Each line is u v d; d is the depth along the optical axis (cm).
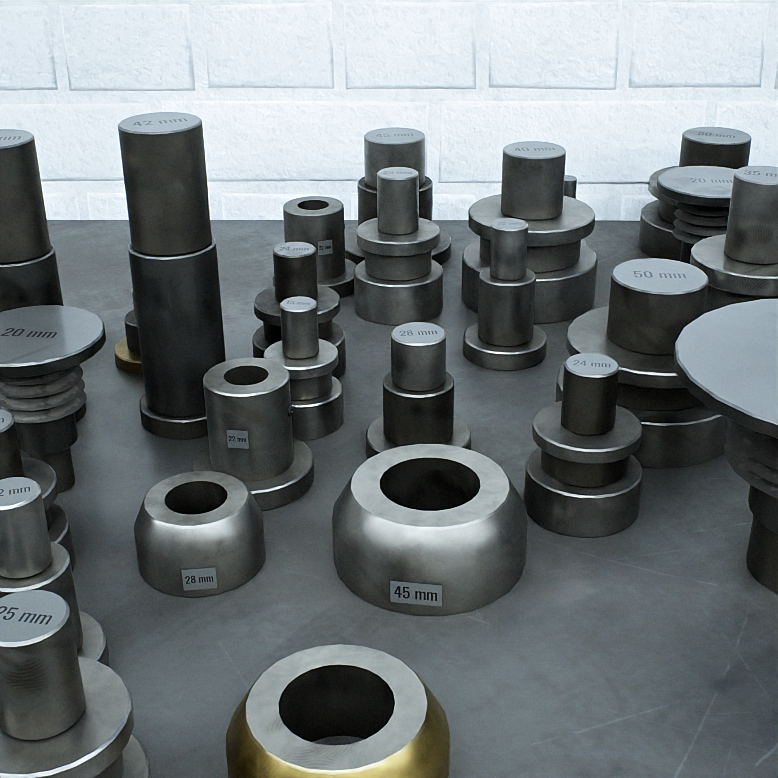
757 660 46.8
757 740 42.8
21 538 42.6
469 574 48.8
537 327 73.2
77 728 35.8
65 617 34.7
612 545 54.1
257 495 56.4
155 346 61.4
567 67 90.4
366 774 37.1
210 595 51.0
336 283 80.1
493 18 89.1
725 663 46.6
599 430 53.7
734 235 66.2
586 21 88.8
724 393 44.9
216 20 89.7
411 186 74.2
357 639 48.2
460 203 95.9
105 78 92.0
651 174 94.0
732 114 91.5
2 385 55.4
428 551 48.4
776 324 50.6
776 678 45.8
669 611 49.7
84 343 54.3
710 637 48.1
